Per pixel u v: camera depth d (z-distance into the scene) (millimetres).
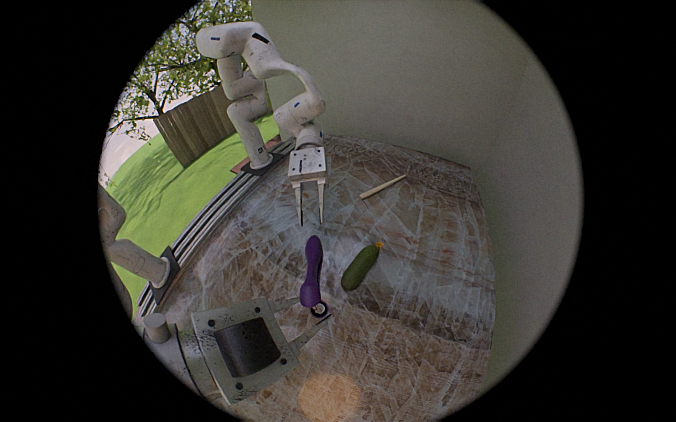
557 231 164
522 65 231
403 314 275
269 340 82
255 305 111
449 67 478
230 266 361
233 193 550
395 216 469
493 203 566
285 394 147
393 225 446
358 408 128
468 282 297
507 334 193
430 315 263
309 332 141
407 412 103
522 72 255
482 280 290
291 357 89
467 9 200
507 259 365
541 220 242
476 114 570
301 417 106
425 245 392
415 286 318
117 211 131
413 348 216
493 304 234
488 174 655
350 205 508
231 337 64
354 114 936
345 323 273
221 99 3540
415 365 187
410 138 890
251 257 386
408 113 777
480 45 307
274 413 104
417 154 722
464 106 580
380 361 206
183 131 2809
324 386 170
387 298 307
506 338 186
